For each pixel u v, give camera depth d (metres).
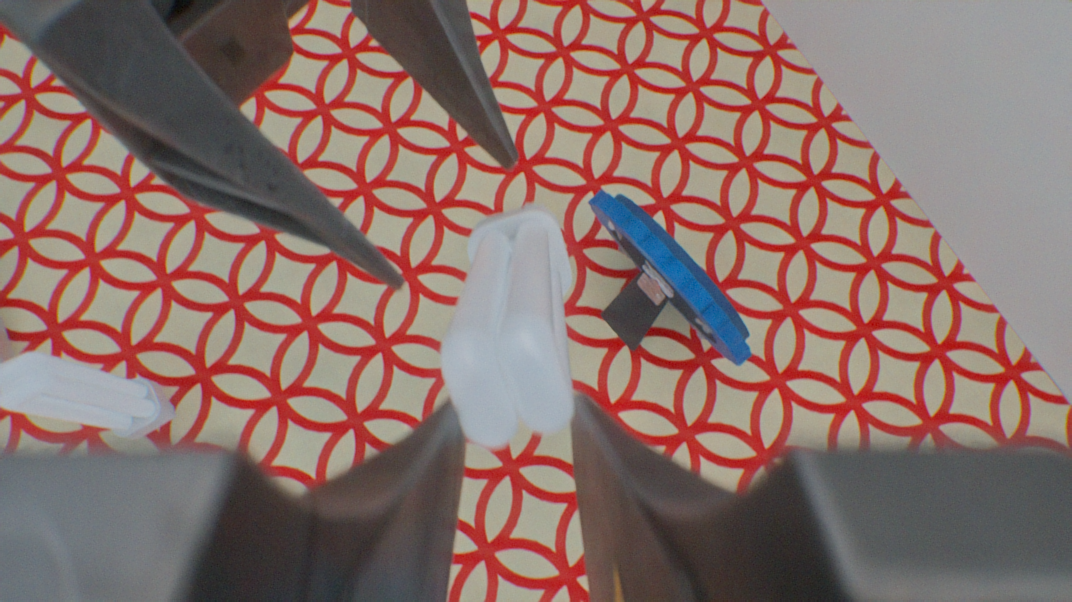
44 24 0.110
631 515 0.084
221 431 0.471
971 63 0.446
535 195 0.536
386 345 0.494
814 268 0.528
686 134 0.559
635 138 0.556
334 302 0.502
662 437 0.483
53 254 0.504
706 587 0.057
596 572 0.118
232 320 0.495
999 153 0.459
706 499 0.078
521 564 0.453
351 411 0.479
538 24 0.586
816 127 0.567
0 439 0.463
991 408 0.500
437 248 0.519
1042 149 0.430
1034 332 0.503
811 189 0.549
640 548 0.079
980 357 0.512
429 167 0.539
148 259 0.506
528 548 0.457
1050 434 0.496
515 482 0.469
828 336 0.512
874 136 0.556
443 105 0.226
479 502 0.464
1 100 0.541
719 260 0.526
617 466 0.097
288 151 0.538
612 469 0.097
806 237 0.536
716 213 0.538
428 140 0.547
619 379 0.494
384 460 0.097
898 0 0.474
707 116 0.565
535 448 0.477
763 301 0.518
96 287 0.498
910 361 0.508
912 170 0.536
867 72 0.531
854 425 0.492
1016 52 0.416
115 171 0.526
